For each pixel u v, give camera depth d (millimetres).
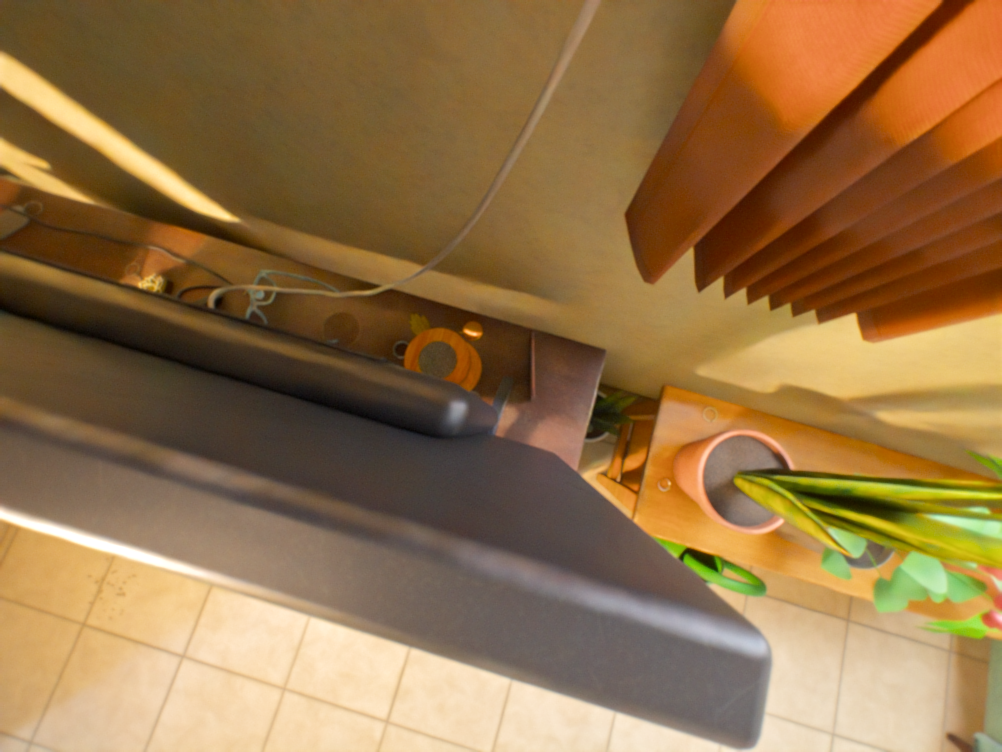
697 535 629
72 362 123
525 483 148
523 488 135
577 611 61
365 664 997
